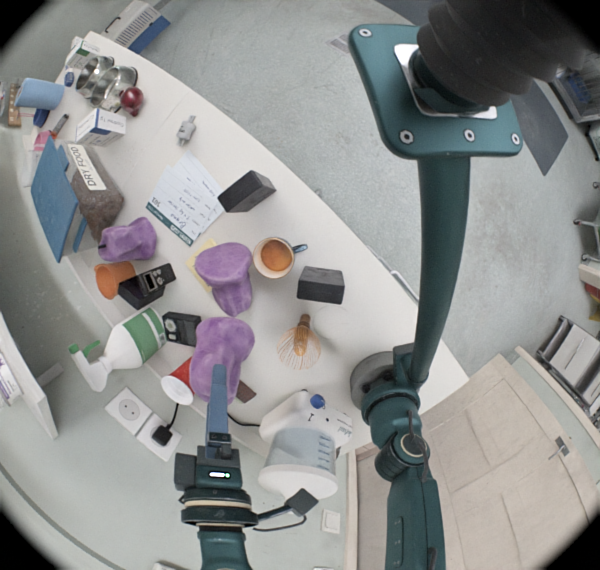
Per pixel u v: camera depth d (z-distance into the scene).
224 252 0.353
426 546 0.099
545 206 0.988
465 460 0.917
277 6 0.806
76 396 0.277
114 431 0.299
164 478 0.302
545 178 0.926
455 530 0.518
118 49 0.278
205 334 0.304
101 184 0.350
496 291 1.228
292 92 1.048
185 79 1.048
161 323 0.476
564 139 0.748
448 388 0.455
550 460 0.420
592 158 0.668
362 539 0.922
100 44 0.259
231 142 0.360
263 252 0.383
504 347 1.332
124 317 0.503
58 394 0.242
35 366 0.224
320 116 1.081
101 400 0.323
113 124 0.320
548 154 0.854
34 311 0.280
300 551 0.307
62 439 0.189
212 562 0.068
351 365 0.459
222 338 0.300
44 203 0.277
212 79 1.045
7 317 0.201
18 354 0.108
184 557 0.163
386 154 1.103
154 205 0.404
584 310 1.105
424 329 0.169
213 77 1.040
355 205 1.208
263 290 0.433
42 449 0.134
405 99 0.055
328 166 1.163
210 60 0.995
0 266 0.213
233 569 0.066
